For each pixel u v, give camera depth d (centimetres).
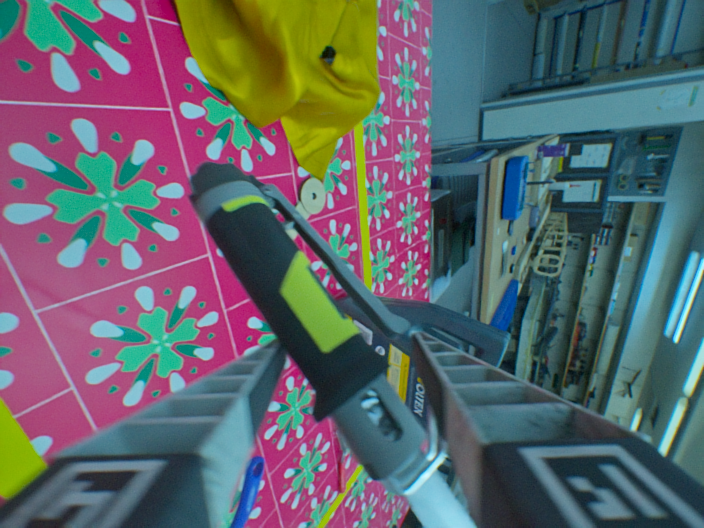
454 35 257.0
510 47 421.0
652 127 387.9
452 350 10.5
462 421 6.8
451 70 262.5
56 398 23.1
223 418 7.2
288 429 45.5
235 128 31.8
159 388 29.3
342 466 58.1
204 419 7.2
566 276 546.9
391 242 63.6
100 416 25.6
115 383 26.2
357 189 51.0
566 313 569.0
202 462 6.0
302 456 49.2
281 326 11.2
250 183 14.3
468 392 8.0
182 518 5.3
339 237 48.9
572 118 301.8
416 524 219.7
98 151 23.0
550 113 310.3
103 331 24.9
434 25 224.3
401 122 59.8
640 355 484.5
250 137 33.3
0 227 19.6
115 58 23.1
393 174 60.1
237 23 29.1
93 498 5.1
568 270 541.7
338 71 32.5
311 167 41.1
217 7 28.3
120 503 5.0
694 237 396.7
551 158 174.3
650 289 447.5
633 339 482.3
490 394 8.0
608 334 504.3
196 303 31.1
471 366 9.2
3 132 19.1
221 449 6.8
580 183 318.8
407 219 68.2
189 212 29.2
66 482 5.5
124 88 23.8
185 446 7.3
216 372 9.7
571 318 567.0
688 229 401.9
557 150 125.4
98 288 24.3
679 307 394.3
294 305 11.3
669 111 262.9
